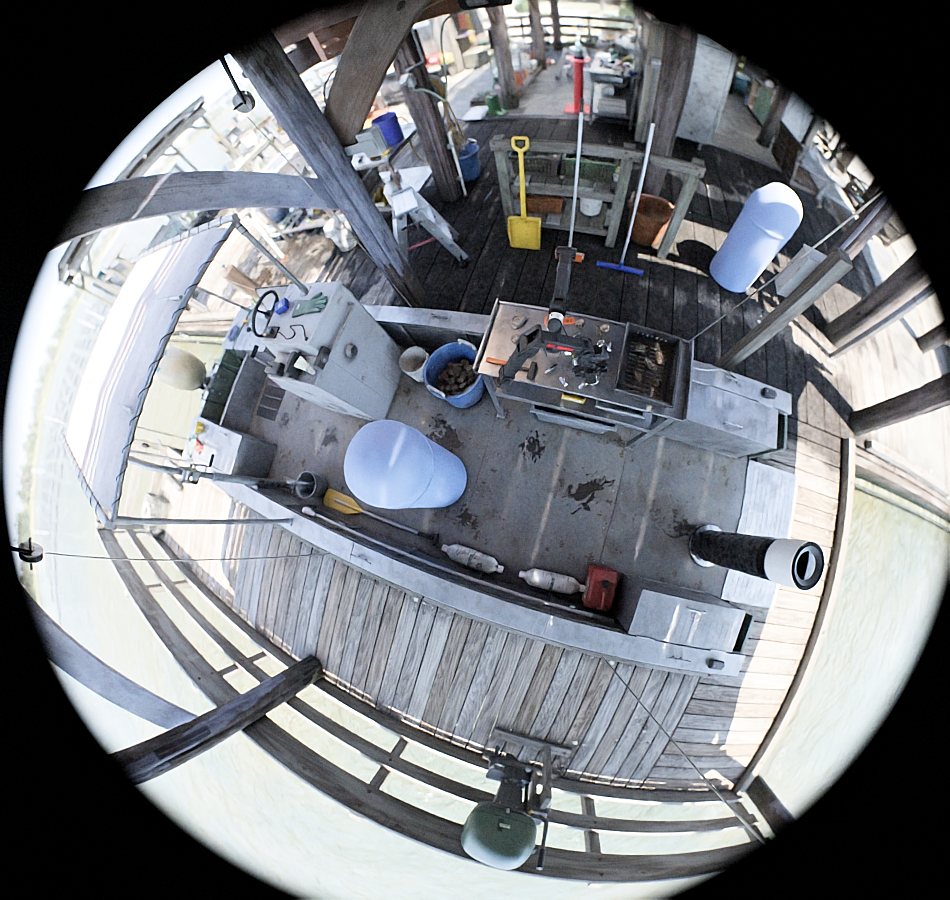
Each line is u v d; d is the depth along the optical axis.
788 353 1.862
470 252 2.620
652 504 1.930
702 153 2.402
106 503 0.767
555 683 1.821
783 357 1.869
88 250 1.973
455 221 2.755
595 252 2.369
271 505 2.010
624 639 1.419
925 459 1.255
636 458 2.008
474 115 3.171
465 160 2.562
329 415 2.570
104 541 2.013
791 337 1.873
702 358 2.024
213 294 2.042
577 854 0.895
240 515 2.621
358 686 2.071
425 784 1.383
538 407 2.089
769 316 1.211
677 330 2.102
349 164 1.137
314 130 0.853
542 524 2.057
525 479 2.136
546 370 1.405
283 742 1.306
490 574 2.060
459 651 1.993
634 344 1.330
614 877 0.667
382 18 0.383
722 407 1.529
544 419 2.118
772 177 2.150
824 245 1.879
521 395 1.756
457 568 2.053
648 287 2.214
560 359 1.402
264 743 1.220
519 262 2.490
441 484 1.670
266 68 0.449
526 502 2.105
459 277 2.579
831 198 1.902
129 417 0.825
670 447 1.971
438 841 0.941
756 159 2.246
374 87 0.730
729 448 1.731
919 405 0.854
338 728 1.649
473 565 1.975
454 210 2.799
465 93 3.639
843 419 1.651
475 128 3.187
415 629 2.082
